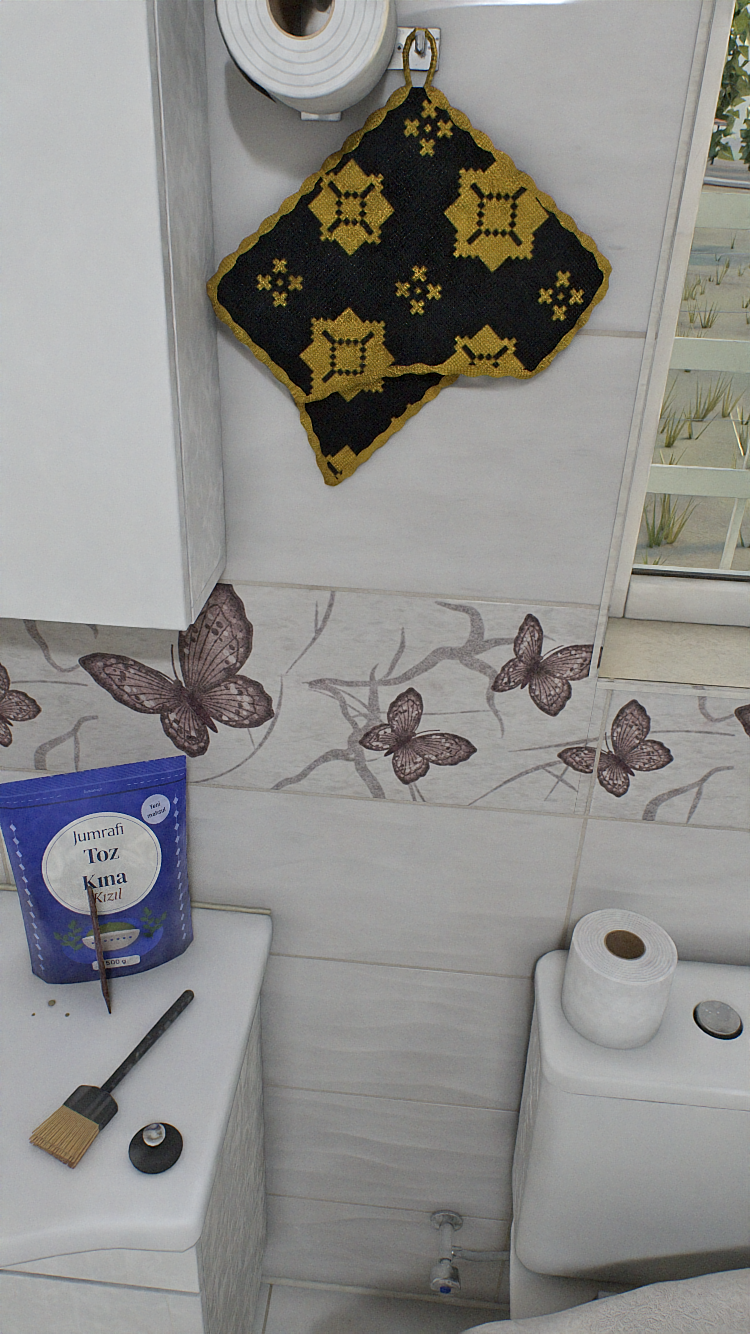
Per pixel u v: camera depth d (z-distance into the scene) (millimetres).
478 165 719
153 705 1008
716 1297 900
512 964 1143
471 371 777
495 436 836
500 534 880
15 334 682
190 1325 981
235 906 1134
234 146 745
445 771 1014
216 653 970
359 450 845
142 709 1012
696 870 1048
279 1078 1284
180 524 745
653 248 753
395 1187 1379
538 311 758
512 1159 1323
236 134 740
